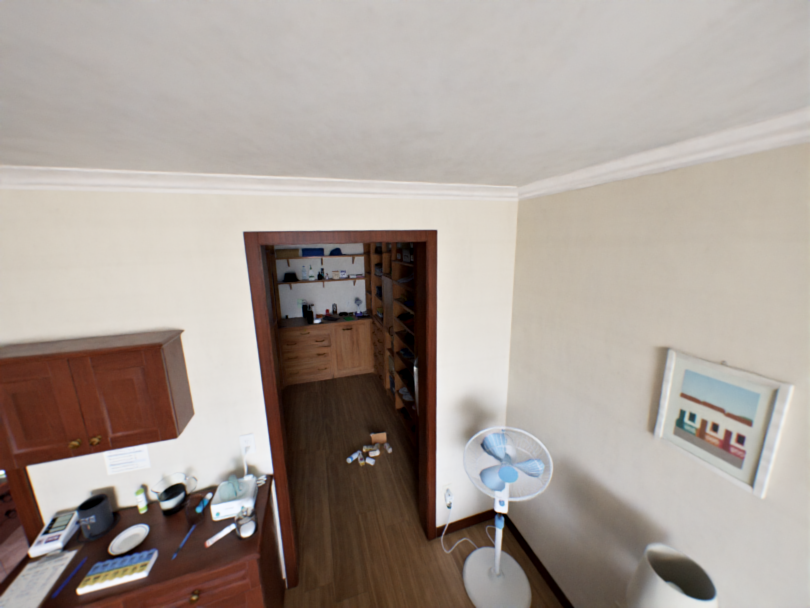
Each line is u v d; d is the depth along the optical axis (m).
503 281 1.800
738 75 0.540
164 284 1.273
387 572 1.806
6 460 1.066
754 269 0.824
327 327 4.185
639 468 1.172
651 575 0.947
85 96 0.565
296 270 4.437
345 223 1.455
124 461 1.352
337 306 4.726
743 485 0.869
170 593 1.102
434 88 0.563
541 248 1.579
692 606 0.867
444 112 0.670
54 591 1.048
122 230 1.195
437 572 1.800
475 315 1.784
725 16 0.393
